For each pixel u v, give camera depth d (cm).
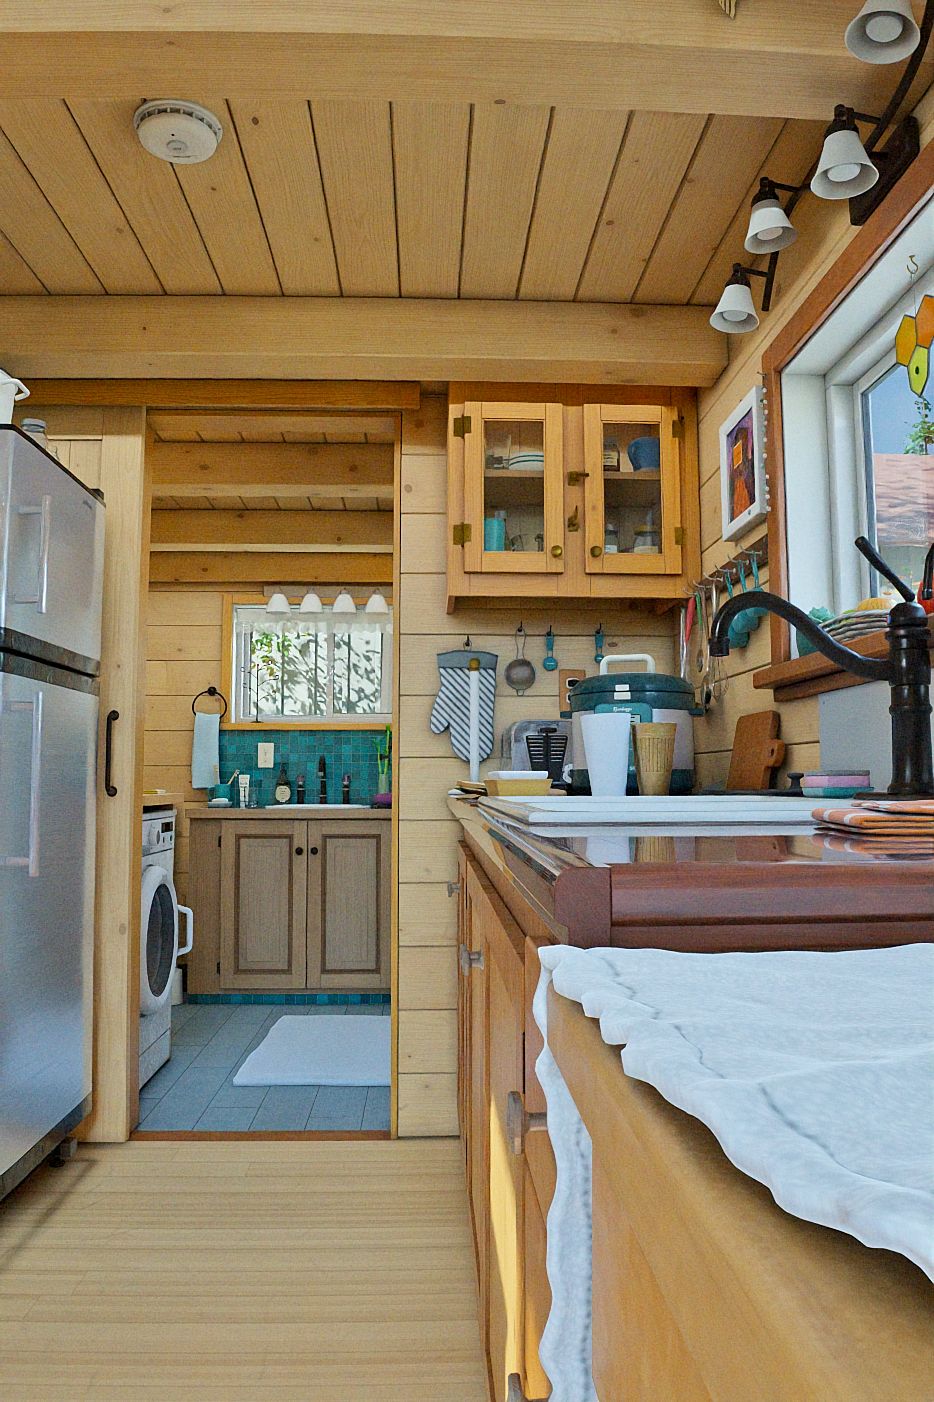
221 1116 279.6
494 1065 130.2
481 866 187.1
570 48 126.4
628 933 41.8
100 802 262.2
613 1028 27.1
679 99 136.2
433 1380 154.2
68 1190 226.6
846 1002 31.2
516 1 124.5
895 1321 13.5
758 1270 15.2
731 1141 18.5
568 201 186.1
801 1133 18.9
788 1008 30.6
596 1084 27.6
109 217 189.9
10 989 197.0
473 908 189.9
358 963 423.6
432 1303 178.5
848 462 188.5
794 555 189.5
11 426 198.5
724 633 128.7
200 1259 194.4
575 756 221.2
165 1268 190.3
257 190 181.9
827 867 42.3
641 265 209.8
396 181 179.7
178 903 466.2
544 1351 38.3
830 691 168.9
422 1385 152.9
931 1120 19.9
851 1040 26.5
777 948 42.2
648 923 41.6
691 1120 22.1
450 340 223.7
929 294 153.0
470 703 262.3
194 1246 200.0
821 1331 13.3
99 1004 258.0
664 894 41.4
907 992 32.6
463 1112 232.9
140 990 288.2
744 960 38.2
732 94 134.9
